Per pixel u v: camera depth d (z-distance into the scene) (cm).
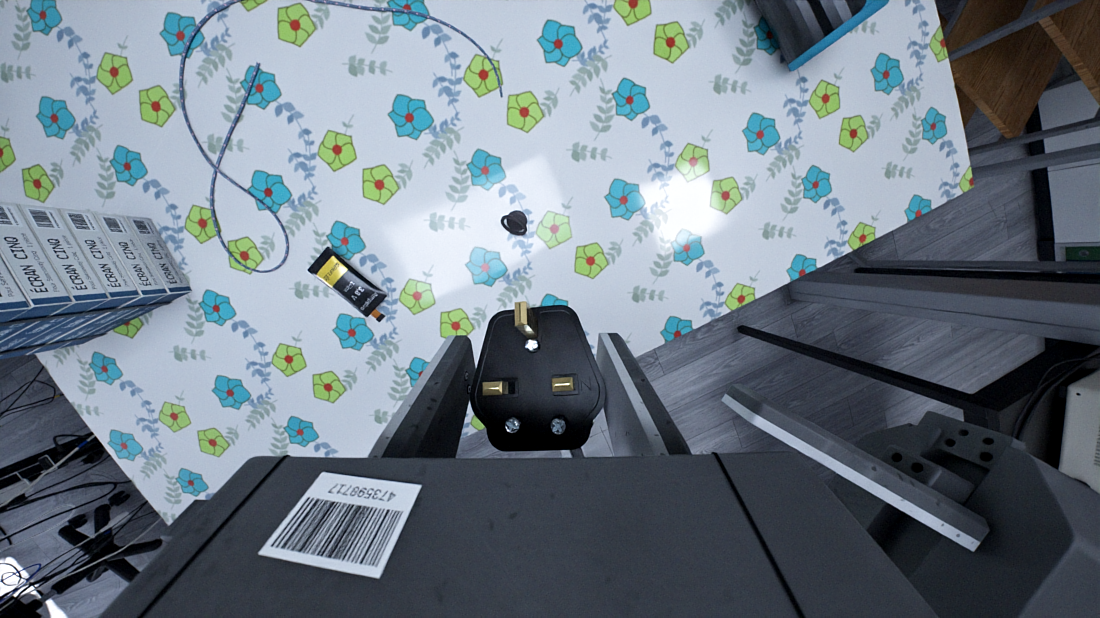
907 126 33.3
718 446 131.8
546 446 9.0
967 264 87.3
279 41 28.9
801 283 112.4
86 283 24.1
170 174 30.4
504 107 31.1
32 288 20.8
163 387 34.2
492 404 9.8
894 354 129.0
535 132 31.6
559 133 31.7
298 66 29.4
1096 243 104.7
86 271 24.4
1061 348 53.0
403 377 35.4
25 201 30.0
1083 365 48.4
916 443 8.4
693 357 123.9
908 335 127.8
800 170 33.6
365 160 31.2
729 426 130.4
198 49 28.6
